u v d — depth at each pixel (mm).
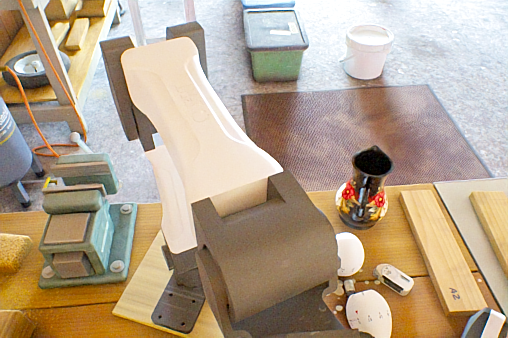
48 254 656
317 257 232
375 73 2812
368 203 742
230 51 3110
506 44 3164
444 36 3258
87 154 753
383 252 762
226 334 245
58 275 699
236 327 248
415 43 3181
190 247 579
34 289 712
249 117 2535
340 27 3373
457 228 803
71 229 656
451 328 661
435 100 2650
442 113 2554
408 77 2849
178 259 579
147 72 333
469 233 791
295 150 2322
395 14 3536
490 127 2465
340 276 727
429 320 670
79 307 688
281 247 227
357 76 2832
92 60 2635
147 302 684
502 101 2648
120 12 3521
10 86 2376
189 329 642
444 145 2346
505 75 2861
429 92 2712
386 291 706
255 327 247
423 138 2389
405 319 671
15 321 612
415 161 2255
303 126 2471
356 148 2331
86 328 663
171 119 296
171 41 360
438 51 3095
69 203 674
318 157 2281
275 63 2708
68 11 2999
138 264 746
